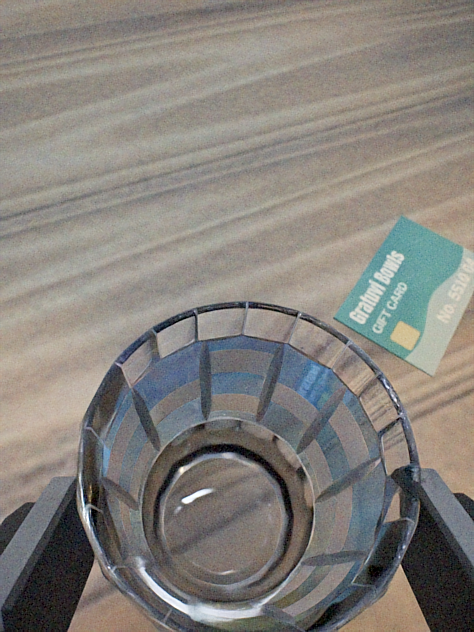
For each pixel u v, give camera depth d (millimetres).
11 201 264
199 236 261
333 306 244
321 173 294
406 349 233
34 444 198
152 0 382
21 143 288
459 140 320
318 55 359
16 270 241
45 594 80
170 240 258
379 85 345
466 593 73
